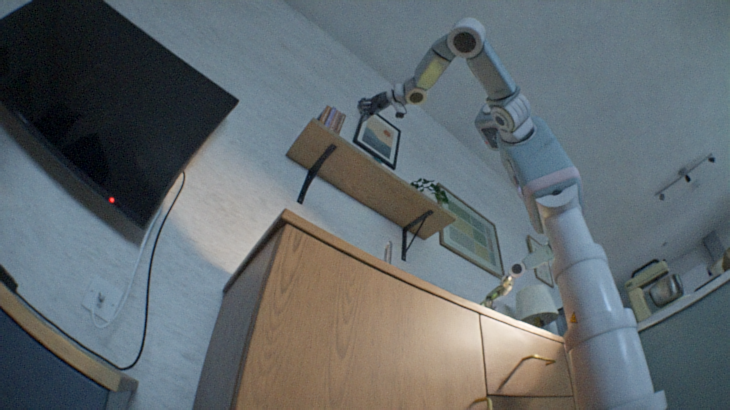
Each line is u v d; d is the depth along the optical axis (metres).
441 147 2.161
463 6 1.784
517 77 2.119
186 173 0.739
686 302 1.032
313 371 0.335
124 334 0.403
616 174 2.744
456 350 0.541
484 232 1.889
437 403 0.433
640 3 1.632
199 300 0.596
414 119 2.099
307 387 0.315
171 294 0.547
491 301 1.004
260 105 1.114
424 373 0.457
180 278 0.586
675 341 0.995
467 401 0.477
